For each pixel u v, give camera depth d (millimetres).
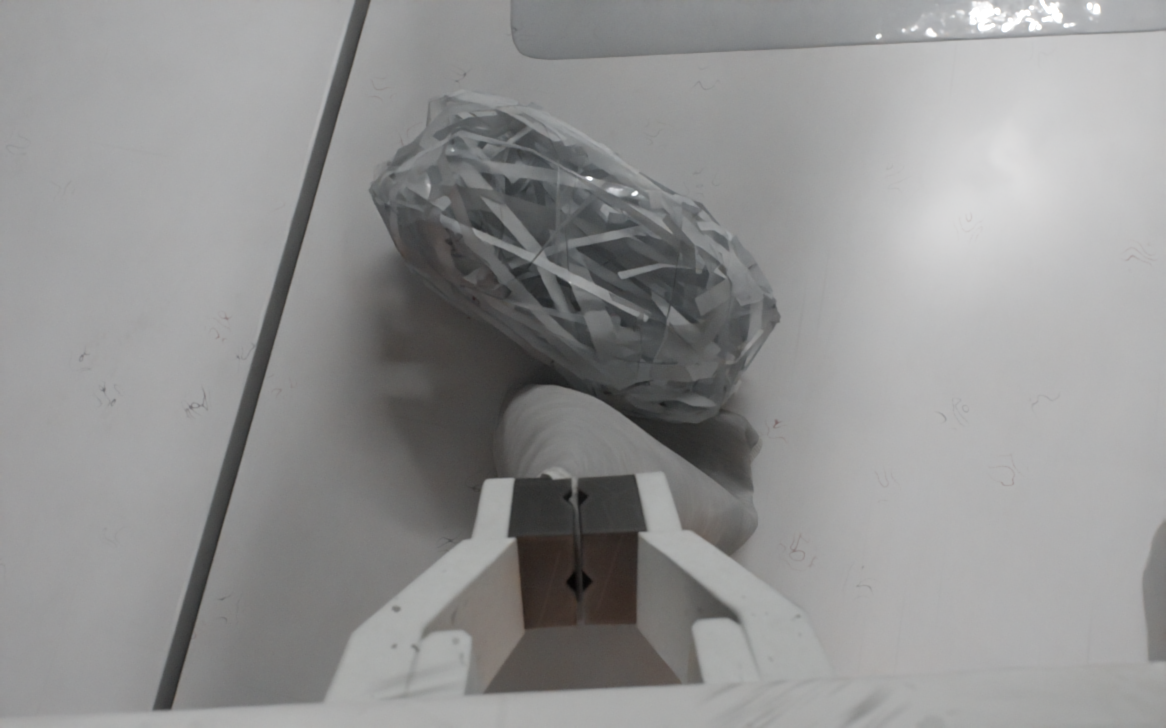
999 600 301
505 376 334
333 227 354
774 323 292
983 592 302
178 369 346
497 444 282
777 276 334
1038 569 302
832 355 325
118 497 337
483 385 334
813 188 341
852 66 351
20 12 391
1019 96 342
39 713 321
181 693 318
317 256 352
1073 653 296
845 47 353
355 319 345
